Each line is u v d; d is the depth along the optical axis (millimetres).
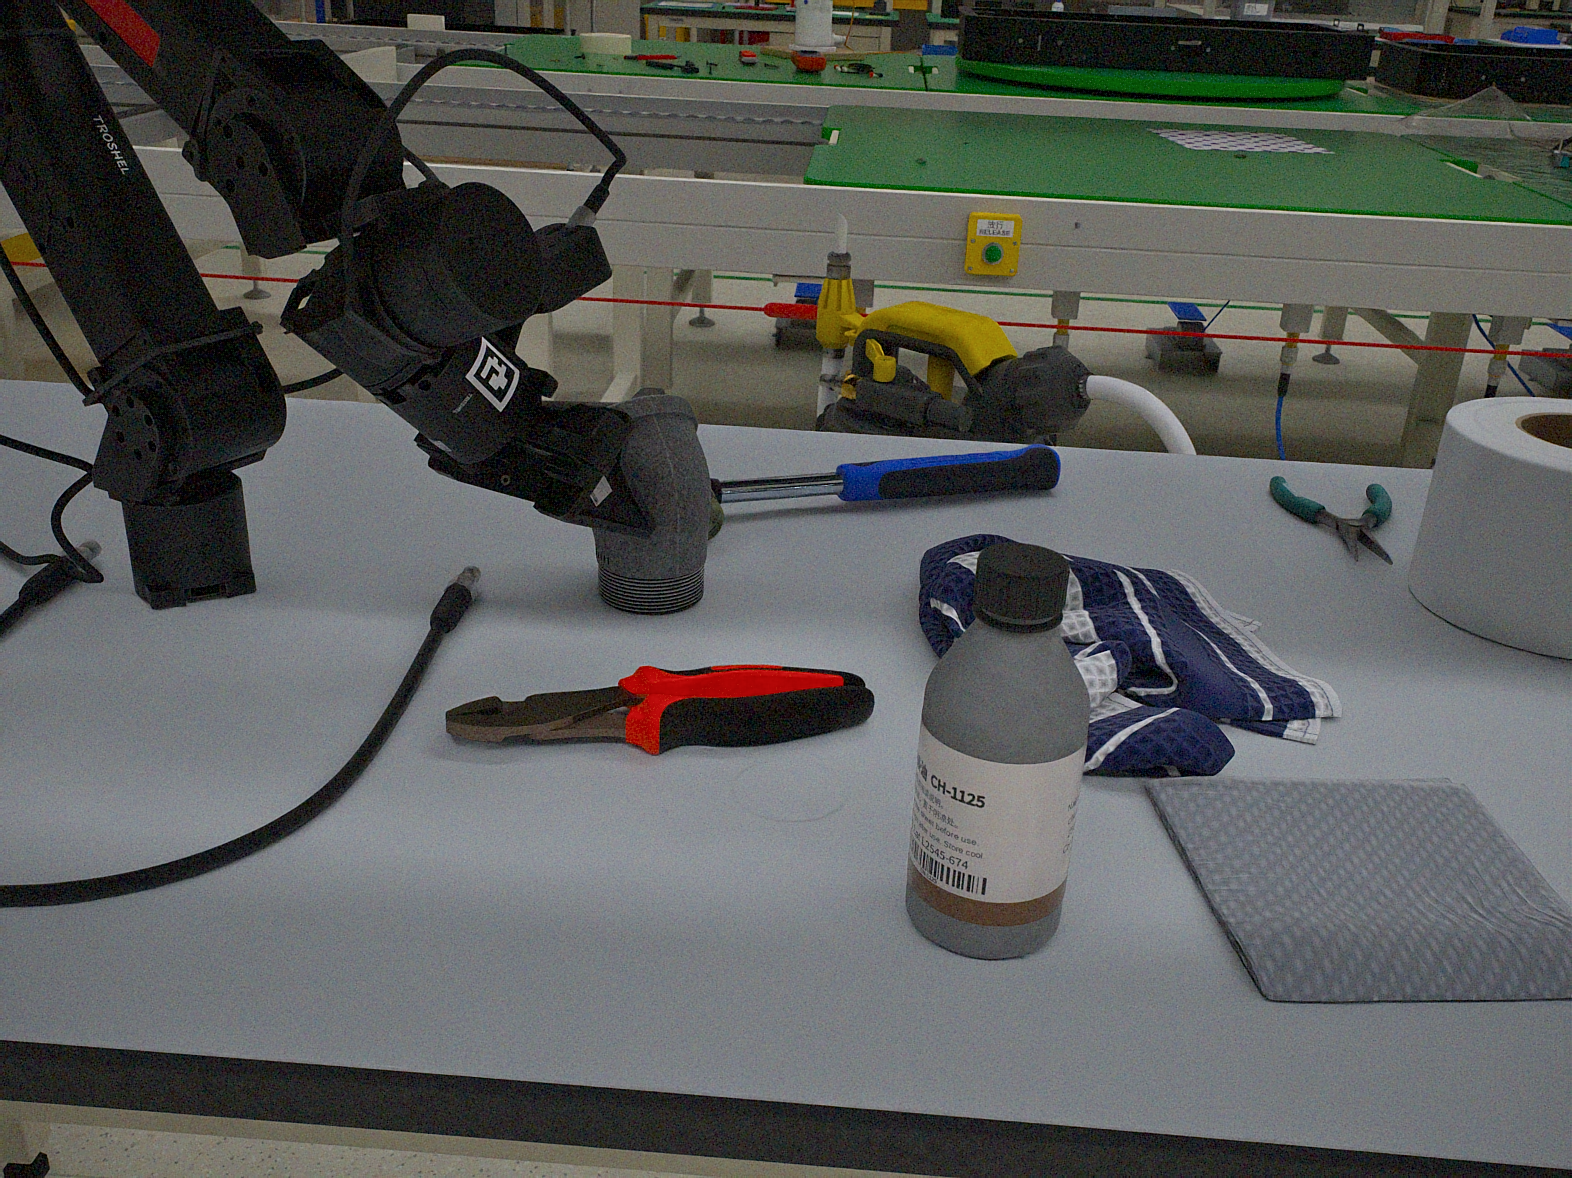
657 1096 482
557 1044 499
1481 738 721
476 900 569
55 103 728
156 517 768
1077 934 566
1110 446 3579
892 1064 497
